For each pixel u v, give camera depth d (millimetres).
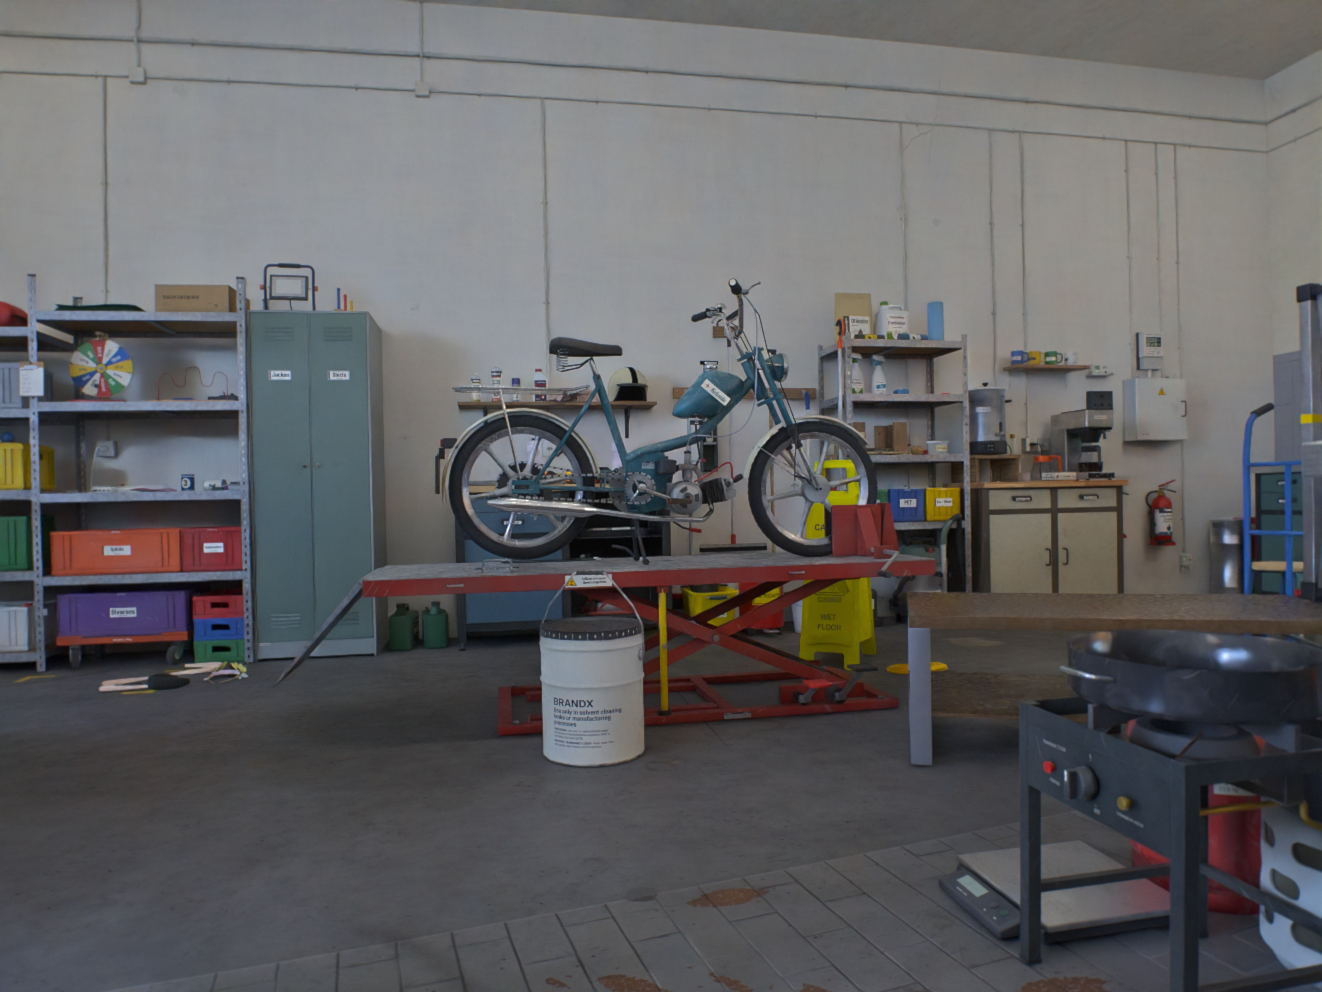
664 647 2935
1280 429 5959
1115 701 1208
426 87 4881
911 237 5480
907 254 5475
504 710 3086
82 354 4273
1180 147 5852
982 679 2848
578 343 3129
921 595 2919
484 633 4998
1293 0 4970
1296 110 5743
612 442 4680
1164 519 5677
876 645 4427
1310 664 1257
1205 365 5897
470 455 3126
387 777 2456
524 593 4571
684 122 5200
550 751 2581
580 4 4975
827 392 5380
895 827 2012
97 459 4607
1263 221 5984
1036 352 5497
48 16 4541
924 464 5505
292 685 3725
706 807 2174
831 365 5383
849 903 1642
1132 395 5679
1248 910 1540
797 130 5334
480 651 4493
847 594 3877
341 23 4827
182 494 4204
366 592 2789
